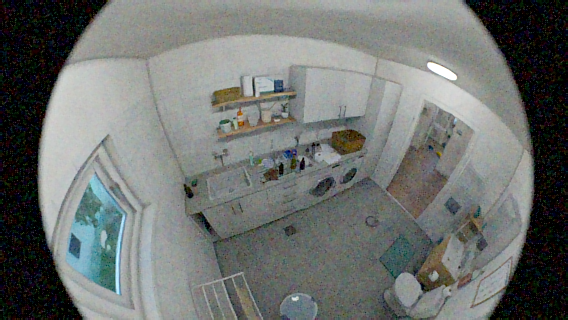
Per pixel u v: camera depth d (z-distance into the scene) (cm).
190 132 148.1
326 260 188.3
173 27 40.4
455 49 21.1
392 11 25.9
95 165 33.7
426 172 334.3
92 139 26.0
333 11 46.5
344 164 226.2
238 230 202.4
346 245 203.7
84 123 18.8
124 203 56.0
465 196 115.9
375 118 198.0
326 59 163.0
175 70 99.4
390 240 201.0
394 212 242.3
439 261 93.9
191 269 96.9
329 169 215.2
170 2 16.3
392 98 182.3
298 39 132.4
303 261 188.7
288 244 208.5
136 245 52.1
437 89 120.4
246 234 218.9
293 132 218.3
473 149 93.1
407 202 258.0
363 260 182.7
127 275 34.8
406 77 159.9
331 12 48.5
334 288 156.9
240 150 196.1
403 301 95.2
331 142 238.6
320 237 216.2
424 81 134.6
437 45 32.2
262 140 201.8
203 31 68.4
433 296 70.5
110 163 45.8
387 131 232.0
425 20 18.1
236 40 109.0
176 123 133.2
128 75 51.0
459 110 99.2
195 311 64.2
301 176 188.6
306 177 198.1
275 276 172.4
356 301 138.8
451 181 139.3
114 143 44.7
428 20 16.6
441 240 157.3
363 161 250.2
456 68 41.6
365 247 198.0
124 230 48.5
